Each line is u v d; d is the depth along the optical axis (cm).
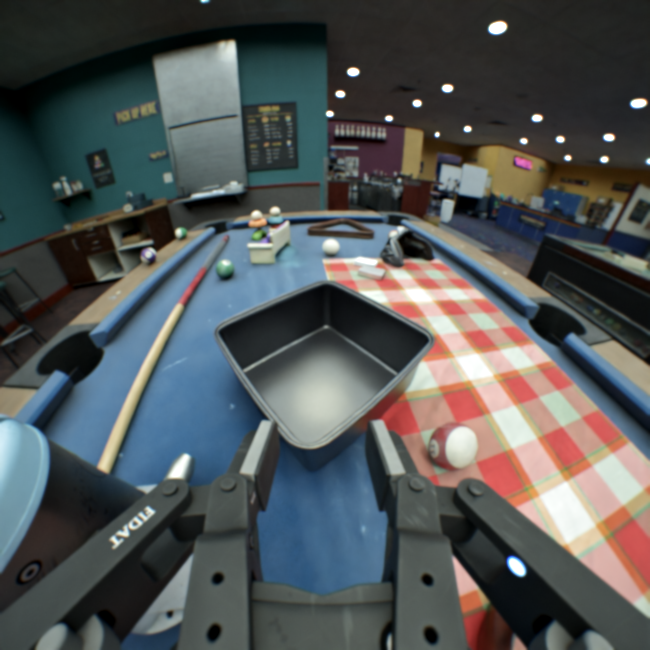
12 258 156.9
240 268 68.6
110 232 213.0
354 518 18.1
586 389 26.6
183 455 18.6
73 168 192.8
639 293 76.3
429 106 366.4
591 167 441.2
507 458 20.7
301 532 17.1
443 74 223.0
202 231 101.2
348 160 640.0
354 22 142.1
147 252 64.1
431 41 156.5
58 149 173.4
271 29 144.8
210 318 46.7
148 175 224.6
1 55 79.5
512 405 26.7
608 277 93.8
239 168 238.1
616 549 10.2
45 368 29.2
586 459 17.9
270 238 65.3
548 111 239.2
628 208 277.4
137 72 148.4
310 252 78.3
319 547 15.9
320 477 21.9
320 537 16.7
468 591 11.3
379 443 8.1
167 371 34.1
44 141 162.4
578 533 12.4
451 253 72.1
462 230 466.5
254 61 164.5
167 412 27.7
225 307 50.2
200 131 202.4
